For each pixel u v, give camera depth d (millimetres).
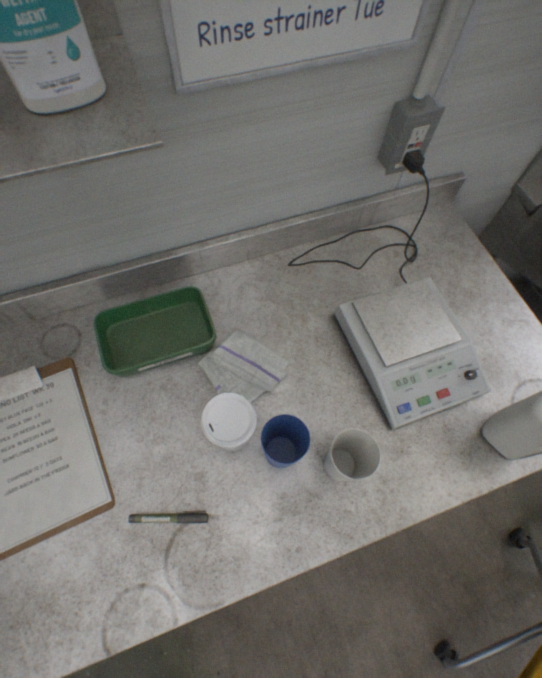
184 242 815
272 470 714
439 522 1519
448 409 770
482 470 724
